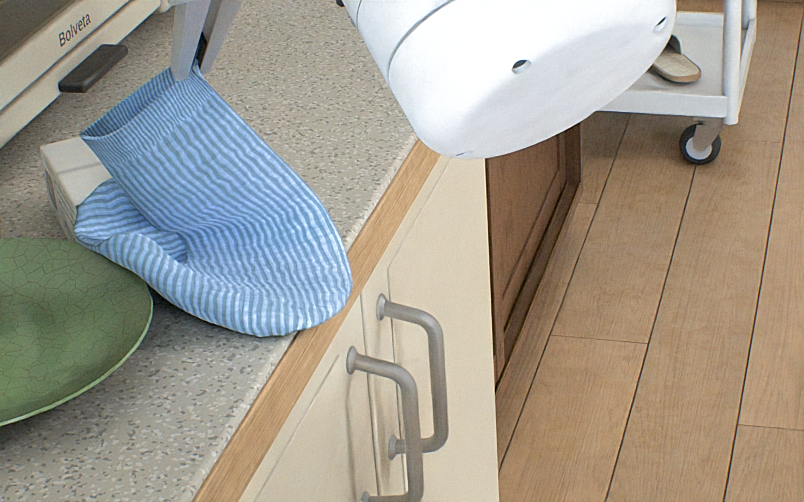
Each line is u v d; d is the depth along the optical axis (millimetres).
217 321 853
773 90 3322
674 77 3022
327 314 868
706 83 3042
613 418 2328
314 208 922
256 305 851
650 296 2623
